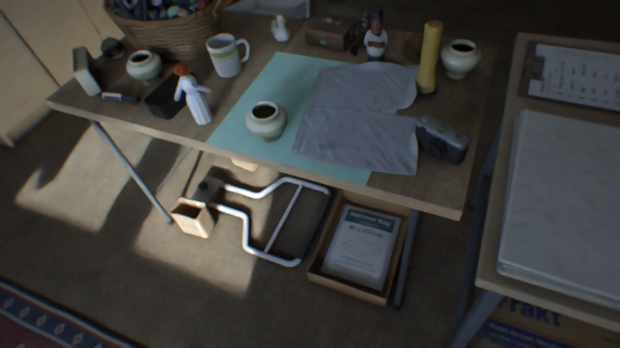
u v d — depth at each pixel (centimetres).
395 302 129.8
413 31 242.0
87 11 228.2
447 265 140.6
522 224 62.5
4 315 146.4
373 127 89.7
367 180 80.2
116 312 142.9
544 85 86.6
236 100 102.4
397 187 78.3
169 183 181.6
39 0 201.3
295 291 140.6
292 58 112.0
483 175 137.7
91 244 163.9
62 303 147.6
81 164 196.6
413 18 251.9
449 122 88.6
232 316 137.1
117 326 139.4
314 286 141.0
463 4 256.3
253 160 90.0
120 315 142.0
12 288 153.6
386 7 264.8
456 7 254.9
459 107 91.4
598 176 66.9
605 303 55.0
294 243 153.5
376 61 103.6
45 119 224.6
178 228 164.3
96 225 170.2
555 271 57.0
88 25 230.7
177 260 154.3
